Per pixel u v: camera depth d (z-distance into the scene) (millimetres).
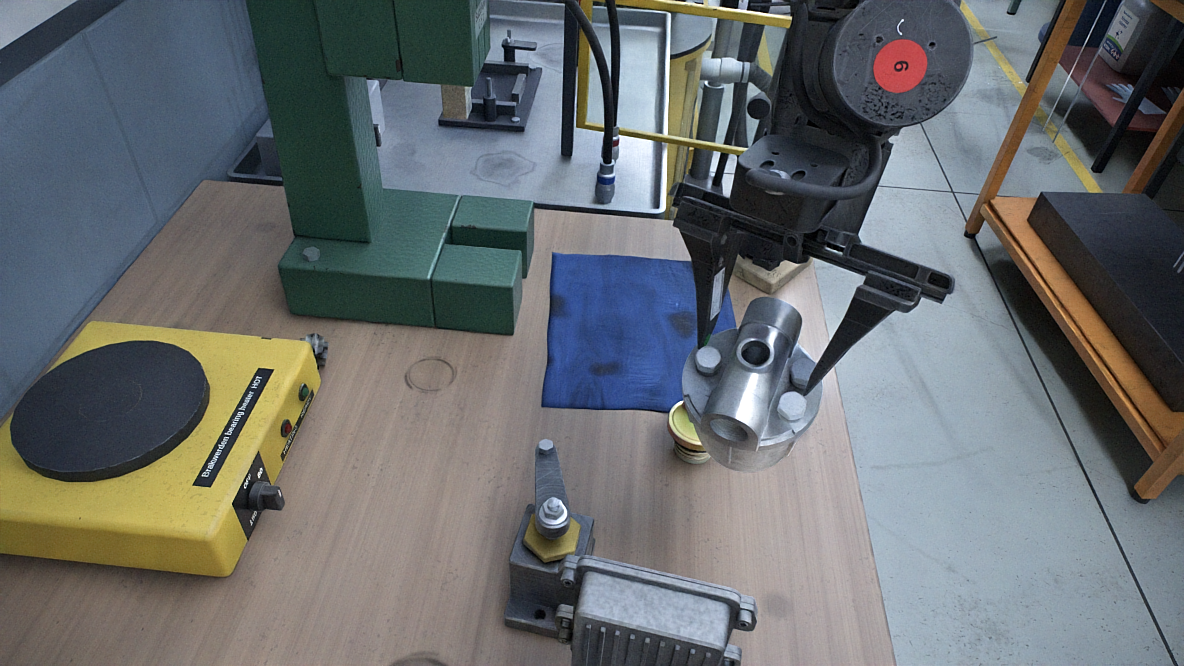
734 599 443
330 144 715
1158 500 1787
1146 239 2112
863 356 2100
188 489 566
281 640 553
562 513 527
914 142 2979
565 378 749
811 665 554
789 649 562
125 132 834
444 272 760
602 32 1490
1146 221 2177
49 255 740
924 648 1507
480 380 745
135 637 551
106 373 628
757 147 397
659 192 1045
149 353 646
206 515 550
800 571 609
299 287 775
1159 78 3077
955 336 2173
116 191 828
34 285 725
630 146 1177
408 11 617
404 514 633
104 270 821
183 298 815
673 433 660
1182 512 1765
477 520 631
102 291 821
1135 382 1851
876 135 434
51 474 563
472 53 636
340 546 609
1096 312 2036
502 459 677
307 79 675
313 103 689
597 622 439
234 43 1040
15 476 568
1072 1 2026
